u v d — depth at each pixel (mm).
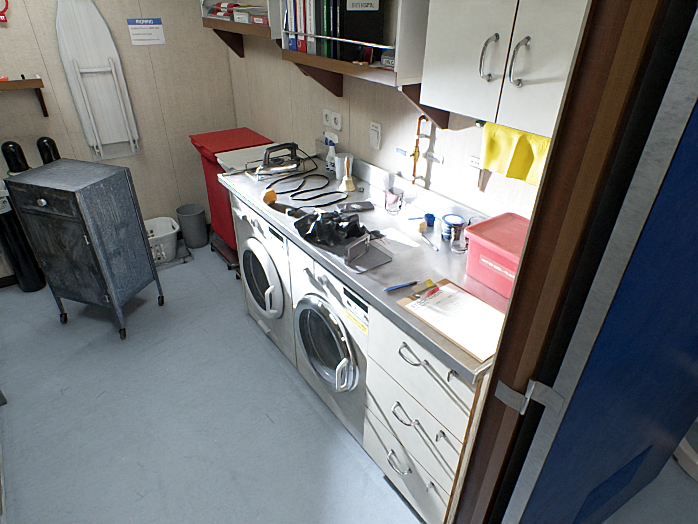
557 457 949
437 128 1758
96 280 2355
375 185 2167
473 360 1151
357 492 1786
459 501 1195
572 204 684
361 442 1933
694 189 647
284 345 2379
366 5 1653
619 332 775
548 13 992
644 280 718
